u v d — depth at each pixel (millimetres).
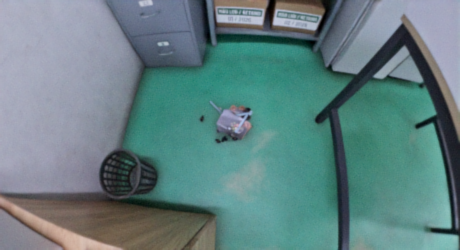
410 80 1242
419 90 1227
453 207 647
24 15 327
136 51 1149
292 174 996
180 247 336
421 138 1050
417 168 964
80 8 574
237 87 1214
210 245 655
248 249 848
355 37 895
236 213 923
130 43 1056
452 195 676
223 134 1091
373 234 831
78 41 617
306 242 849
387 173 968
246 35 1412
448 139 259
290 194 954
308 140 1069
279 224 894
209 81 1236
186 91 1209
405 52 882
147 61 1224
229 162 1029
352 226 863
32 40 388
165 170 1013
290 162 1022
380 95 1195
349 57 1056
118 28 896
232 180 991
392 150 1025
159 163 1028
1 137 315
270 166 1016
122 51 982
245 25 1195
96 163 814
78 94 672
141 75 1266
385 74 1145
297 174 995
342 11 949
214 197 957
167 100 1186
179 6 799
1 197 260
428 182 916
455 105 235
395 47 434
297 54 1331
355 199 922
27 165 413
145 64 1257
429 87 315
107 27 797
